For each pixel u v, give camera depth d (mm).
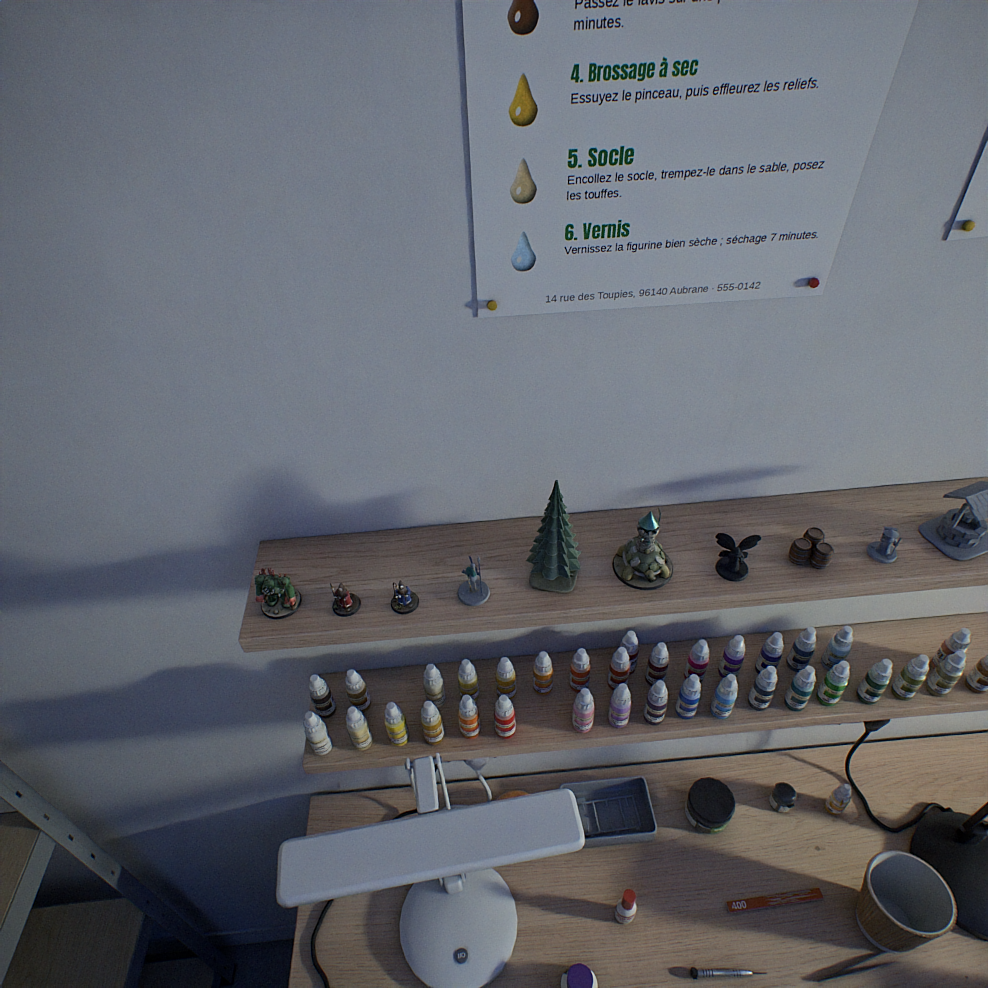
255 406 634
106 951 1223
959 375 670
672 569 690
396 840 684
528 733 854
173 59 449
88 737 1000
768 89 484
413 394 638
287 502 718
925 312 619
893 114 504
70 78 452
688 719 856
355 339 595
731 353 633
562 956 975
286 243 534
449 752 842
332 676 926
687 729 847
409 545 735
